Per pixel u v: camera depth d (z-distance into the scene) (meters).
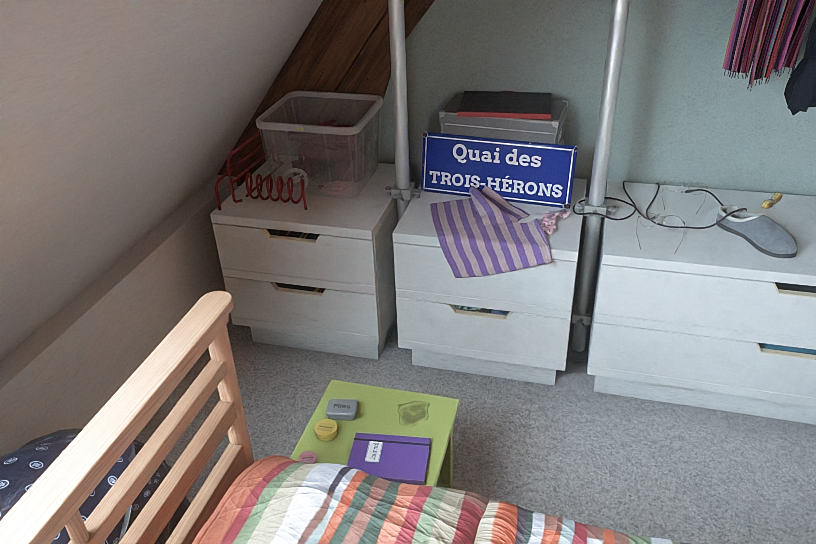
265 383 2.454
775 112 2.231
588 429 2.226
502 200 2.306
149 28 1.234
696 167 2.382
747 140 2.296
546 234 2.130
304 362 2.544
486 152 2.286
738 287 1.972
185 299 2.562
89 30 1.045
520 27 2.289
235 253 2.368
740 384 2.135
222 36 1.641
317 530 1.154
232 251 2.367
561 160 2.219
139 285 2.286
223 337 1.292
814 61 1.739
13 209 1.251
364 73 2.466
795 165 2.299
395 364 2.519
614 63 1.964
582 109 2.376
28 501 0.912
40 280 1.690
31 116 1.069
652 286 2.037
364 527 1.181
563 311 2.158
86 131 1.301
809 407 2.192
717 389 2.165
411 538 1.181
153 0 1.171
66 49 1.022
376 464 1.619
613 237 2.103
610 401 2.329
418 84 2.475
